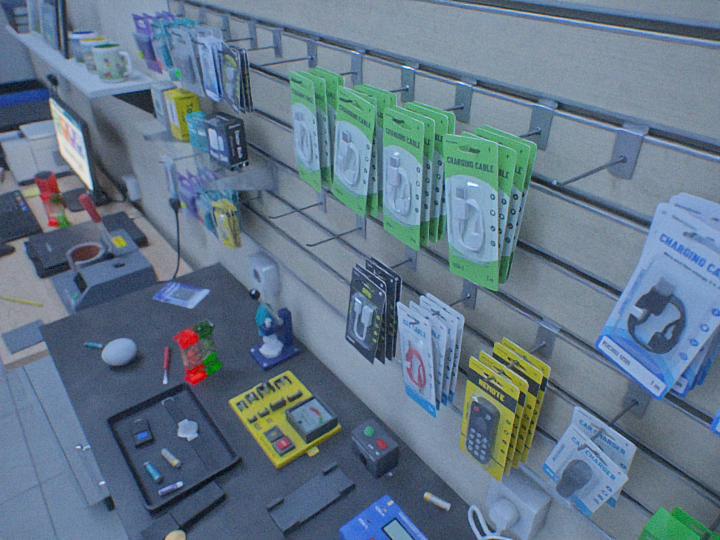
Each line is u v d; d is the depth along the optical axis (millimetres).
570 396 685
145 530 933
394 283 790
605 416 641
